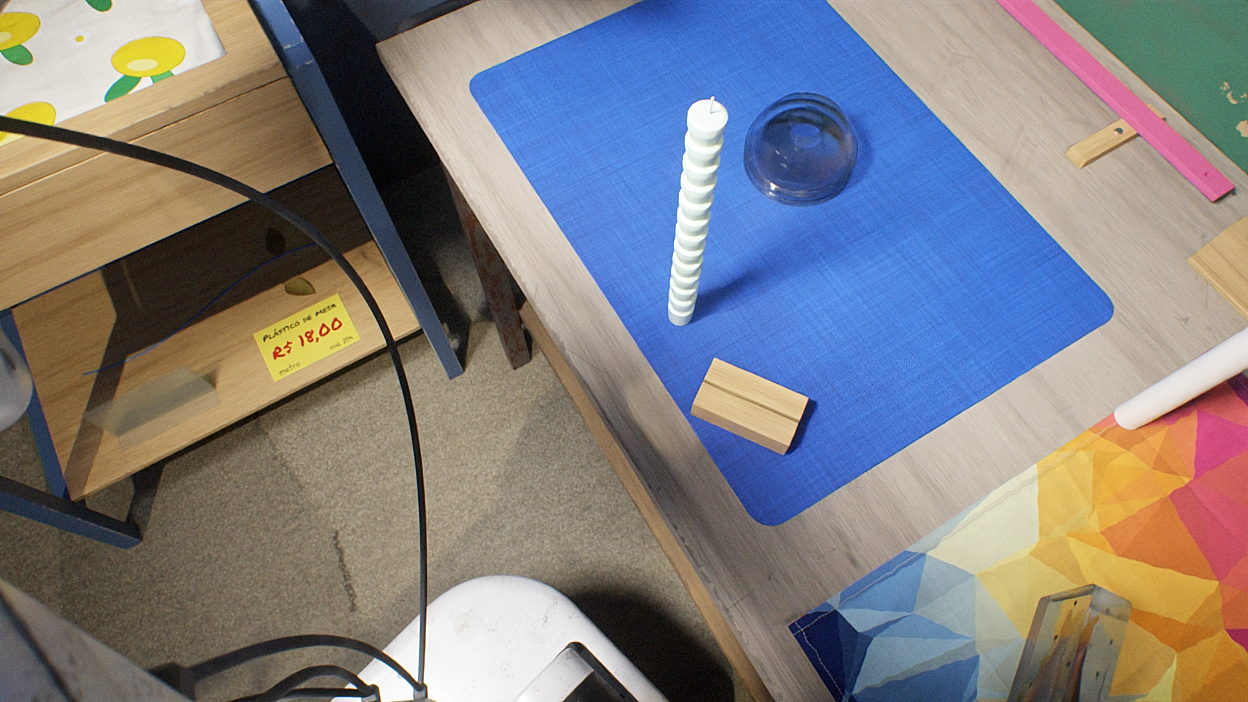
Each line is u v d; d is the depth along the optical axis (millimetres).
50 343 1310
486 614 944
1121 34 809
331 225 1400
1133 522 601
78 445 1238
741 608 580
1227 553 592
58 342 1310
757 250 700
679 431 635
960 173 733
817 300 680
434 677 916
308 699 1256
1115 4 799
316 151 853
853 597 581
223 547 1354
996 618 574
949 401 642
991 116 762
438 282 1560
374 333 1314
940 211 716
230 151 794
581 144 748
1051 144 748
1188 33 750
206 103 737
